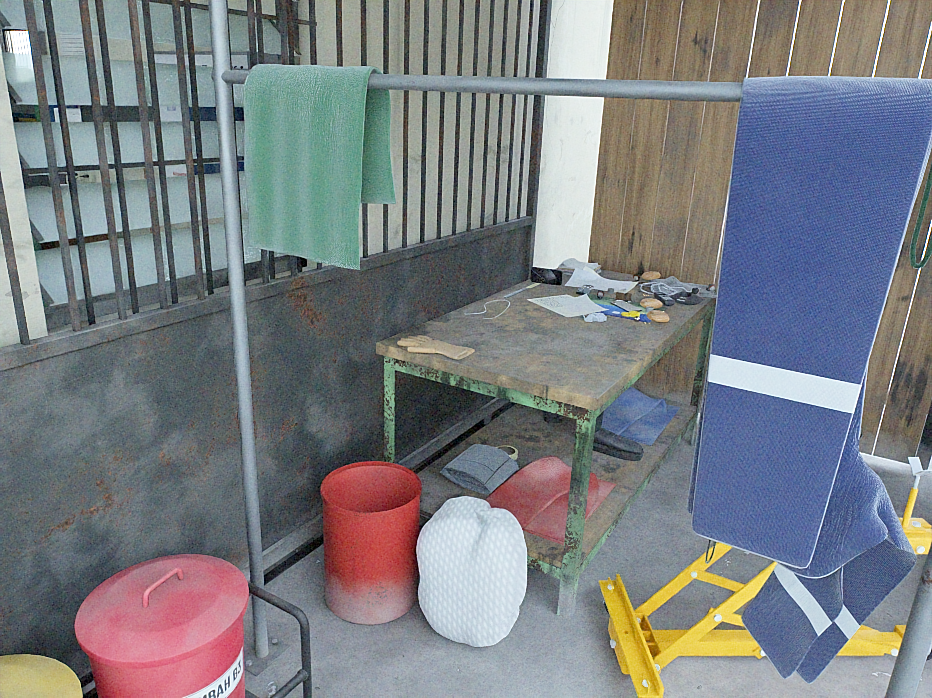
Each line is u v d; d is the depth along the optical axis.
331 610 2.311
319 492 2.619
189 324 1.966
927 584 1.093
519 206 3.514
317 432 2.538
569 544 2.251
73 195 1.709
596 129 4.350
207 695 1.489
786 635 1.344
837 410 1.046
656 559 2.662
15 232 1.596
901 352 3.272
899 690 1.155
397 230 2.820
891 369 3.312
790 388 1.073
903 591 2.540
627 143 3.671
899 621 2.389
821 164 0.973
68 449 1.734
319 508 2.639
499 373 2.198
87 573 1.851
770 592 1.356
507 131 3.412
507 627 2.146
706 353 3.406
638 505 3.016
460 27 2.780
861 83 0.957
